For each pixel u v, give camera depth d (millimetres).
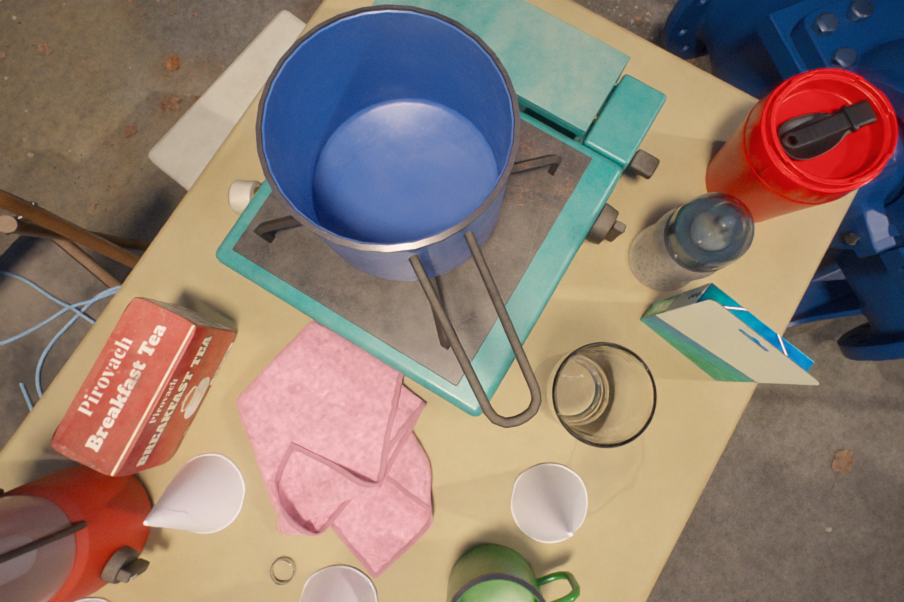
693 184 512
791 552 1142
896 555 1141
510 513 468
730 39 992
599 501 469
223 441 478
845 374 1197
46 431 480
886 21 751
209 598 458
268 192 434
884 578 1134
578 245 429
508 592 455
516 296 421
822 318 1104
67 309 753
